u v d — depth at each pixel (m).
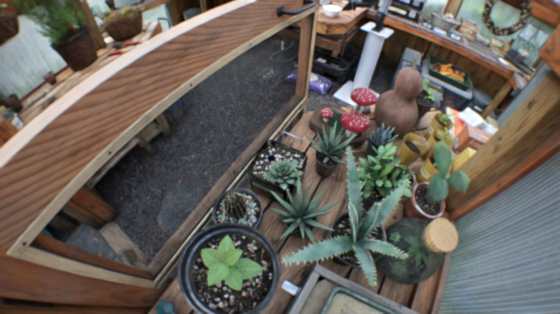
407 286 0.466
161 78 0.263
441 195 0.463
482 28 1.578
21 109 0.849
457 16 1.660
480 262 0.350
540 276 0.197
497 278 0.282
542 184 0.266
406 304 0.438
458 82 1.713
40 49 0.900
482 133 0.613
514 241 0.284
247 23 0.360
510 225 0.313
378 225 0.423
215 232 0.412
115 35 1.222
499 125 0.429
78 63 1.023
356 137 0.712
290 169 0.524
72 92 0.181
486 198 0.418
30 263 0.162
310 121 0.770
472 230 0.434
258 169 0.563
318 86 2.065
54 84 0.990
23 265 0.153
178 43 0.259
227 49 0.351
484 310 0.269
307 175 0.670
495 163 0.380
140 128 0.260
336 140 0.612
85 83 0.190
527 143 0.305
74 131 0.182
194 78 0.310
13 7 0.623
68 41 0.884
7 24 0.531
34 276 0.168
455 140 0.698
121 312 0.348
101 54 1.184
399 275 0.432
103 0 1.767
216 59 0.340
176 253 0.476
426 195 0.522
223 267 0.296
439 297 0.409
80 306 0.258
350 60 2.182
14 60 0.782
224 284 0.369
